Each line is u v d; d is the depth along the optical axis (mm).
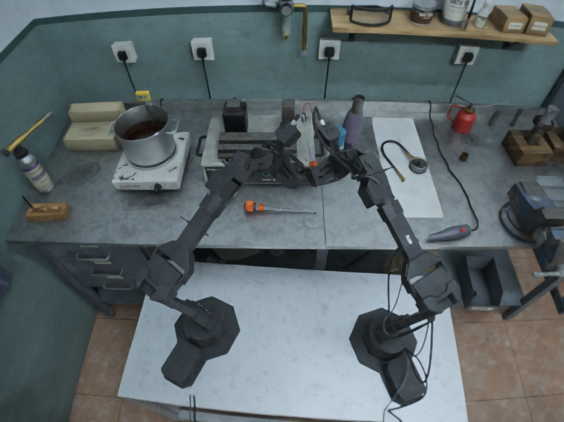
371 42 1414
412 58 1465
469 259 1758
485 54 1430
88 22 1337
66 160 1399
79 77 1544
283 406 1003
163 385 1035
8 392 1195
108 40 1405
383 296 1205
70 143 1396
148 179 1244
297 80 1568
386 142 1428
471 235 1173
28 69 1311
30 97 1337
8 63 1198
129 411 1604
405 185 1304
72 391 1619
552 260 997
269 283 1238
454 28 1215
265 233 1184
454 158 1391
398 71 1518
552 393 1618
